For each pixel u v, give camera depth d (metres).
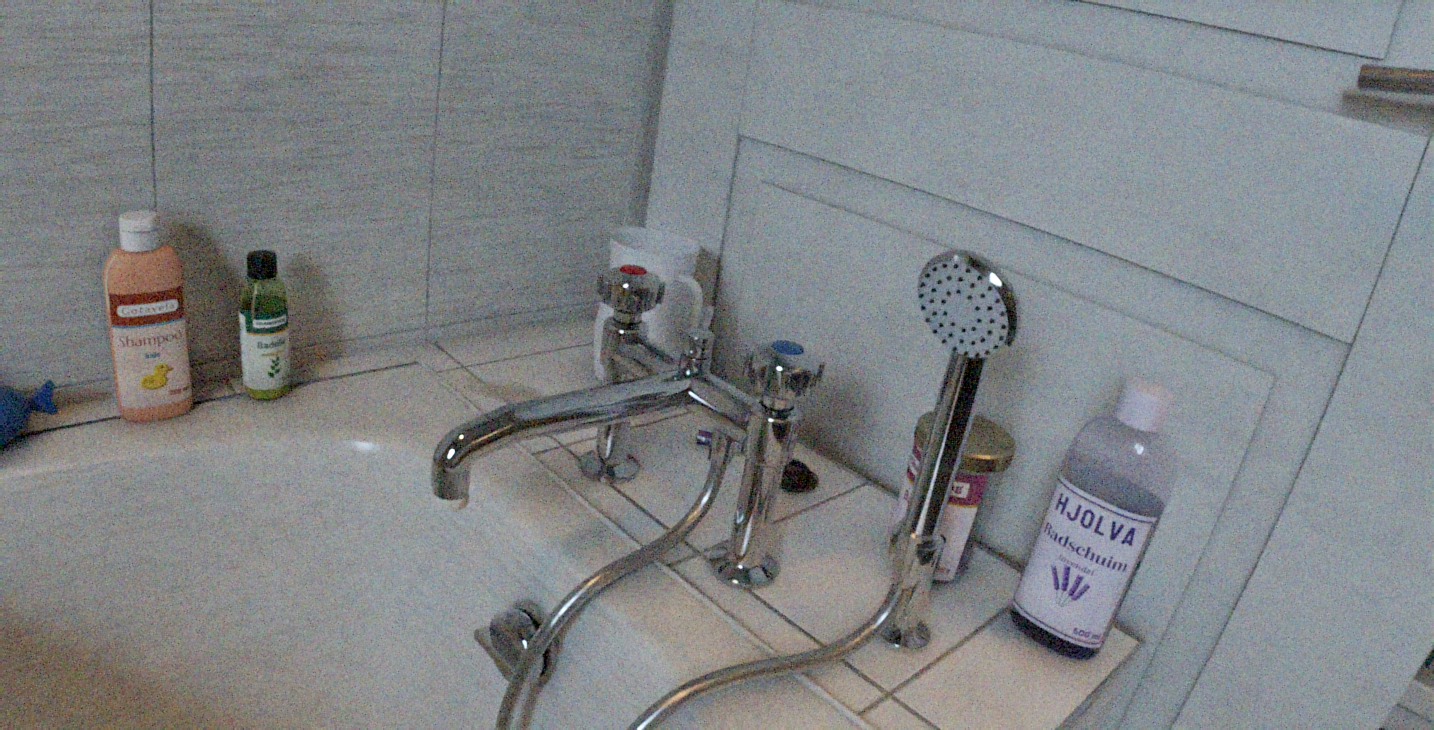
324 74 0.832
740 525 0.677
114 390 0.801
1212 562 0.670
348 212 0.906
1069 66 0.701
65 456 0.695
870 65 0.858
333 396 0.878
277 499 0.796
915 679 0.601
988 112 0.769
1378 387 0.551
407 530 0.819
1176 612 0.699
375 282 0.959
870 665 0.611
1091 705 0.590
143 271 0.718
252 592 0.808
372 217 0.927
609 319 0.768
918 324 0.868
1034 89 0.730
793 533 0.763
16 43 0.636
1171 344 0.674
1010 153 0.759
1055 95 0.716
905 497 0.718
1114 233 0.697
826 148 0.918
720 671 0.555
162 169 0.760
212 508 0.768
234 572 0.794
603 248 1.157
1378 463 0.556
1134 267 0.694
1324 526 0.591
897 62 0.833
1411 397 0.534
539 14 0.964
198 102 0.760
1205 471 0.664
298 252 0.885
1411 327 0.529
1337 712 0.592
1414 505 0.540
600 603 0.650
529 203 1.055
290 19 0.787
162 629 0.766
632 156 1.130
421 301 1.007
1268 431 0.624
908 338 0.880
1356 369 0.561
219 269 0.834
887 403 0.912
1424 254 0.517
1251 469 0.637
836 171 0.921
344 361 0.957
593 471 0.803
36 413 0.749
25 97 0.656
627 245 1.006
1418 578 0.542
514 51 0.962
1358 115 0.540
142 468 0.724
